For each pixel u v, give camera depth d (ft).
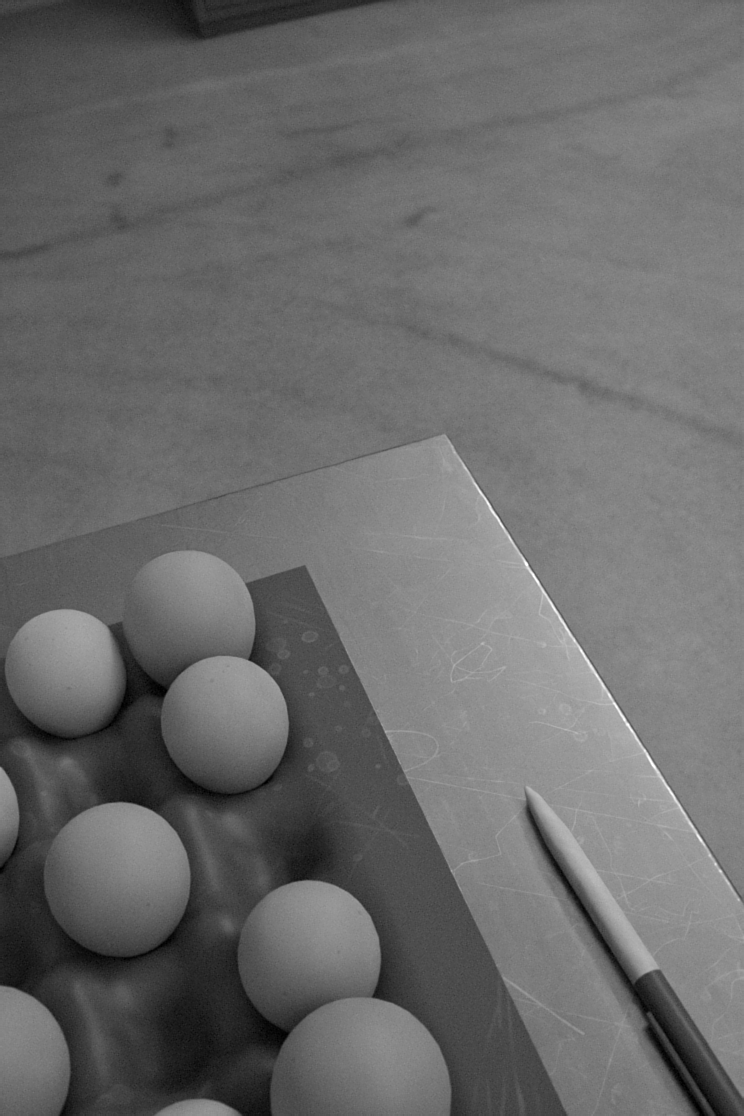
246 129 8.678
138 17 10.259
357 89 8.986
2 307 7.309
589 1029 1.312
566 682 1.641
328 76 9.177
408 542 1.850
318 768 1.466
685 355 6.467
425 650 1.699
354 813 1.418
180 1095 1.229
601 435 6.070
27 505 6.040
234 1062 1.217
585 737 1.576
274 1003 1.203
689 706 4.879
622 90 8.644
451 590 1.774
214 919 1.310
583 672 1.650
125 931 1.275
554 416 6.201
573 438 6.071
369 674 1.677
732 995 1.325
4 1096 1.127
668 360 6.449
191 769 1.433
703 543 5.500
